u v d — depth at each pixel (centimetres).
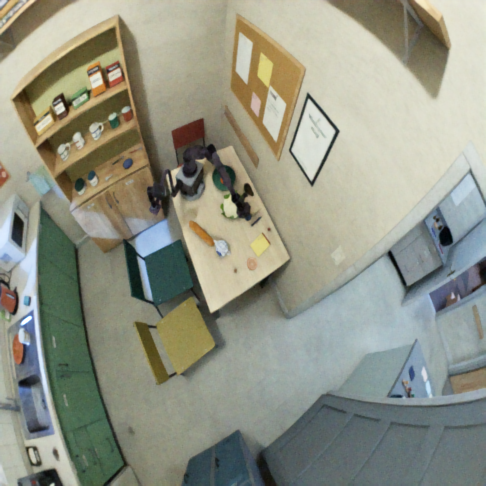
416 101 45.2
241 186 176.6
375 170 72.3
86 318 168.1
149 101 148.4
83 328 153.8
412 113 48.4
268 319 207.8
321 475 82.3
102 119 126.3
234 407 167.1
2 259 71.9
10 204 82.1
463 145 33.1
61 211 148.7
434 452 34.9
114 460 101.9
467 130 30.1
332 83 76.8
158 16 101.4
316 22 69.0
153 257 167.3
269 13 91.0
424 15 21.0
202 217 158.7
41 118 74.0
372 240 84.3
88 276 186.6
